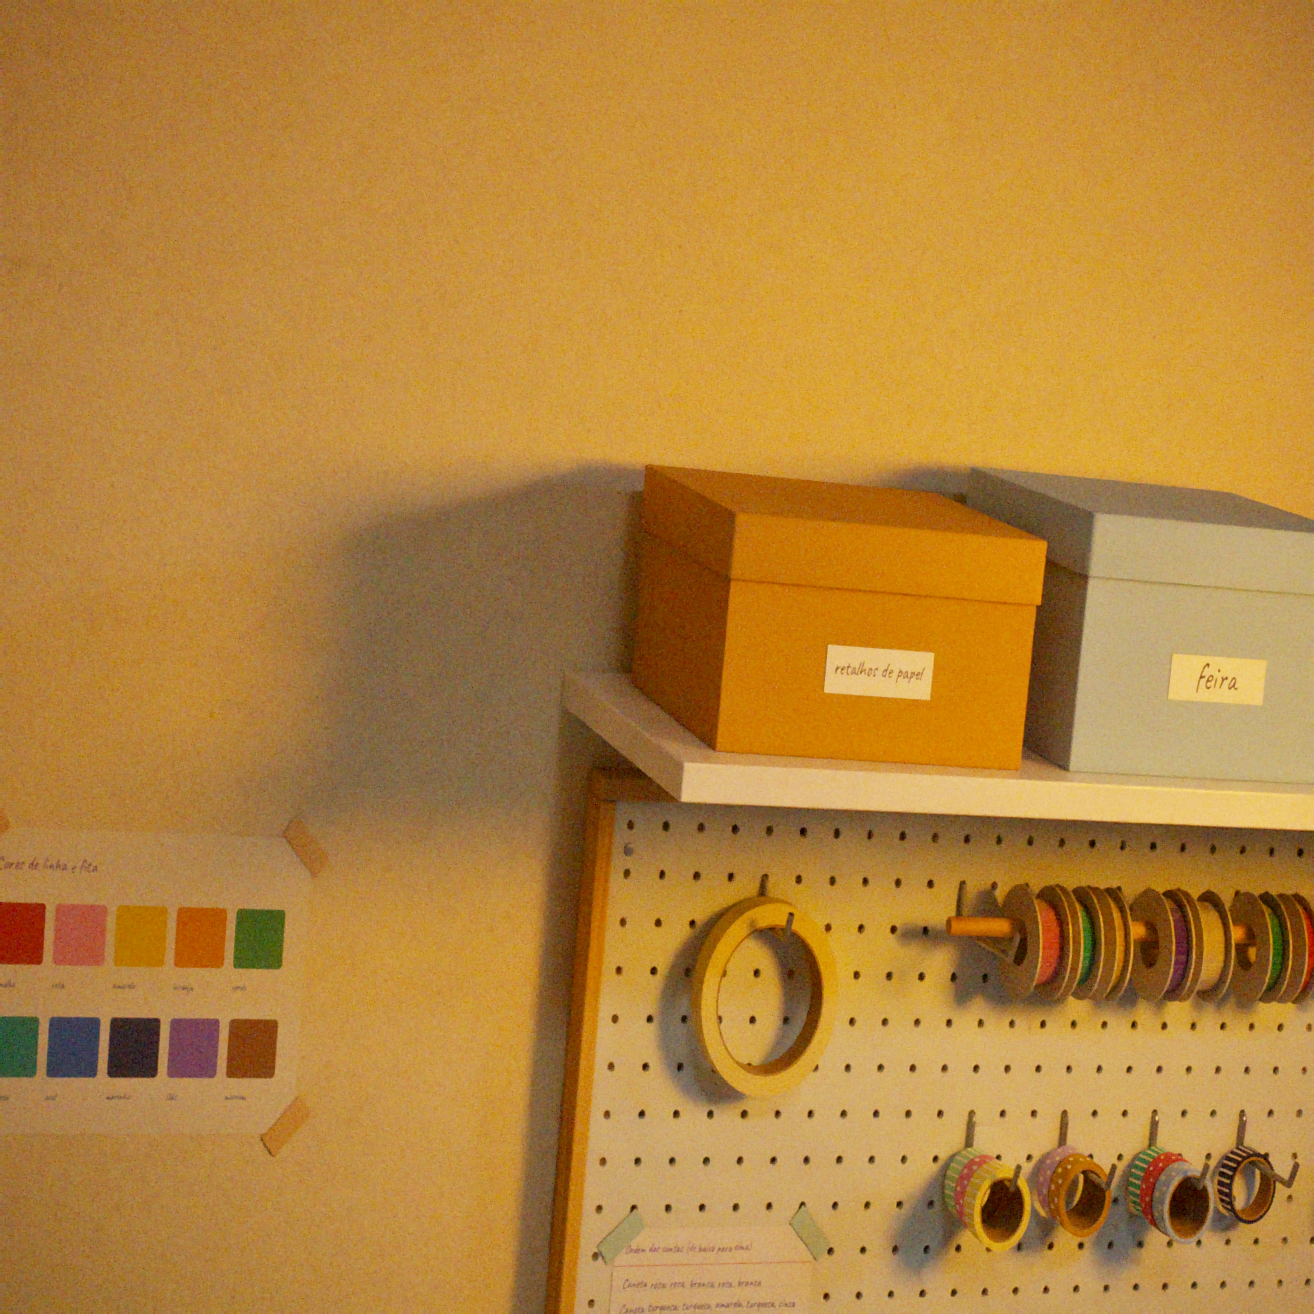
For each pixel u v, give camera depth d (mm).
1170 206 1803
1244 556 1628
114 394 1568
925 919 1785
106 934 1611
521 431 1661
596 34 1642
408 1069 1693
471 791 1682
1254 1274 1923
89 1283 1638
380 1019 1682
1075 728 1605
